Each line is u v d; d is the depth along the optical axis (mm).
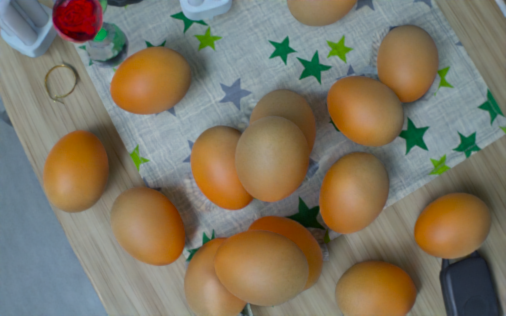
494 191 430
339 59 442
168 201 394
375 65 427
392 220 425
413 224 425
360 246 422
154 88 392
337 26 446
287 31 444
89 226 419
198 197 418
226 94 435
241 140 361
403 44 402
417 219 405
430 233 389
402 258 421
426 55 400
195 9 406
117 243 417
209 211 416
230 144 388
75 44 438
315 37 444
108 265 415
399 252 422
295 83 438
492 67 446
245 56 440
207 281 373
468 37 449
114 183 424
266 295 339
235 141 390
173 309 411
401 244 423
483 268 406
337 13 414
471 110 439
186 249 417
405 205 427
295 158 351
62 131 429
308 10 411
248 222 421
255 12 446
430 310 416
